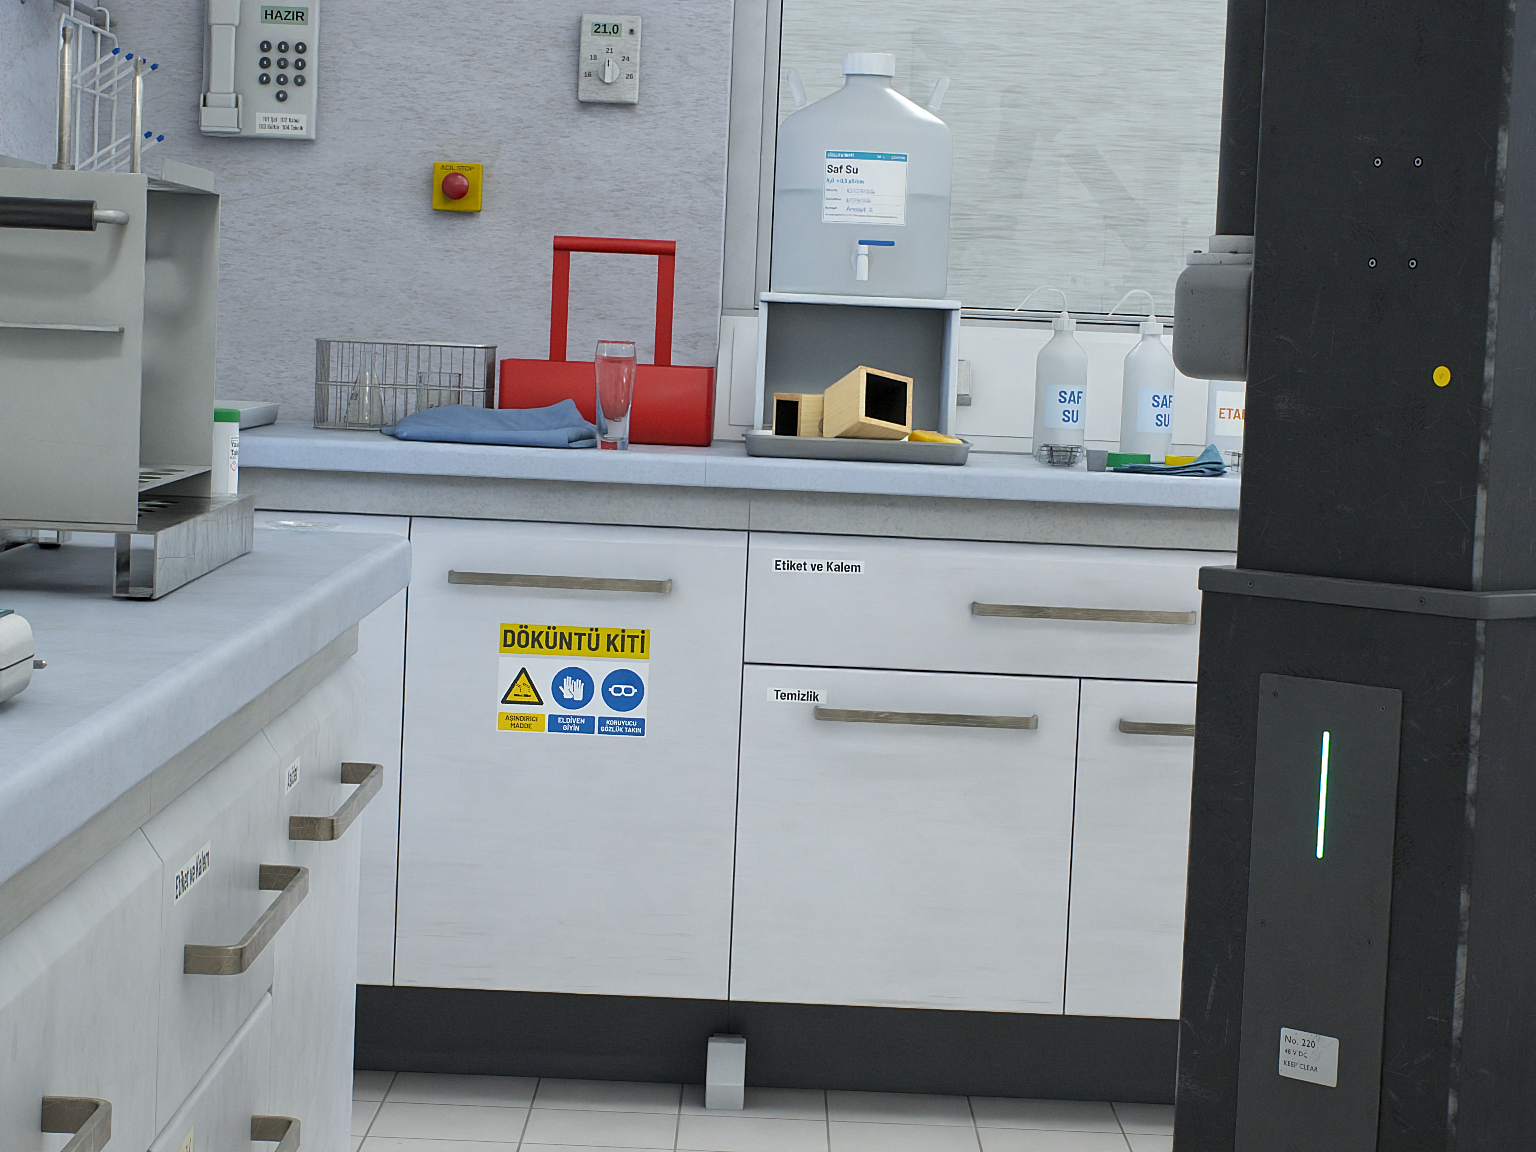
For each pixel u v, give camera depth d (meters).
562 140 5.277
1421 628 2.236
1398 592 2.245
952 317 4.879
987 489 4.631
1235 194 2.422
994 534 4.679
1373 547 2.279
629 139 5.277
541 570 4.674
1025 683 4.686
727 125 5.278
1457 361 2.231
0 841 1.311
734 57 5.430
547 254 5.290
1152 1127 4.786
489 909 4.709
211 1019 2.083
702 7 5.262
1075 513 4.677
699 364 5.302
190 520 2.236
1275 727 2.315
